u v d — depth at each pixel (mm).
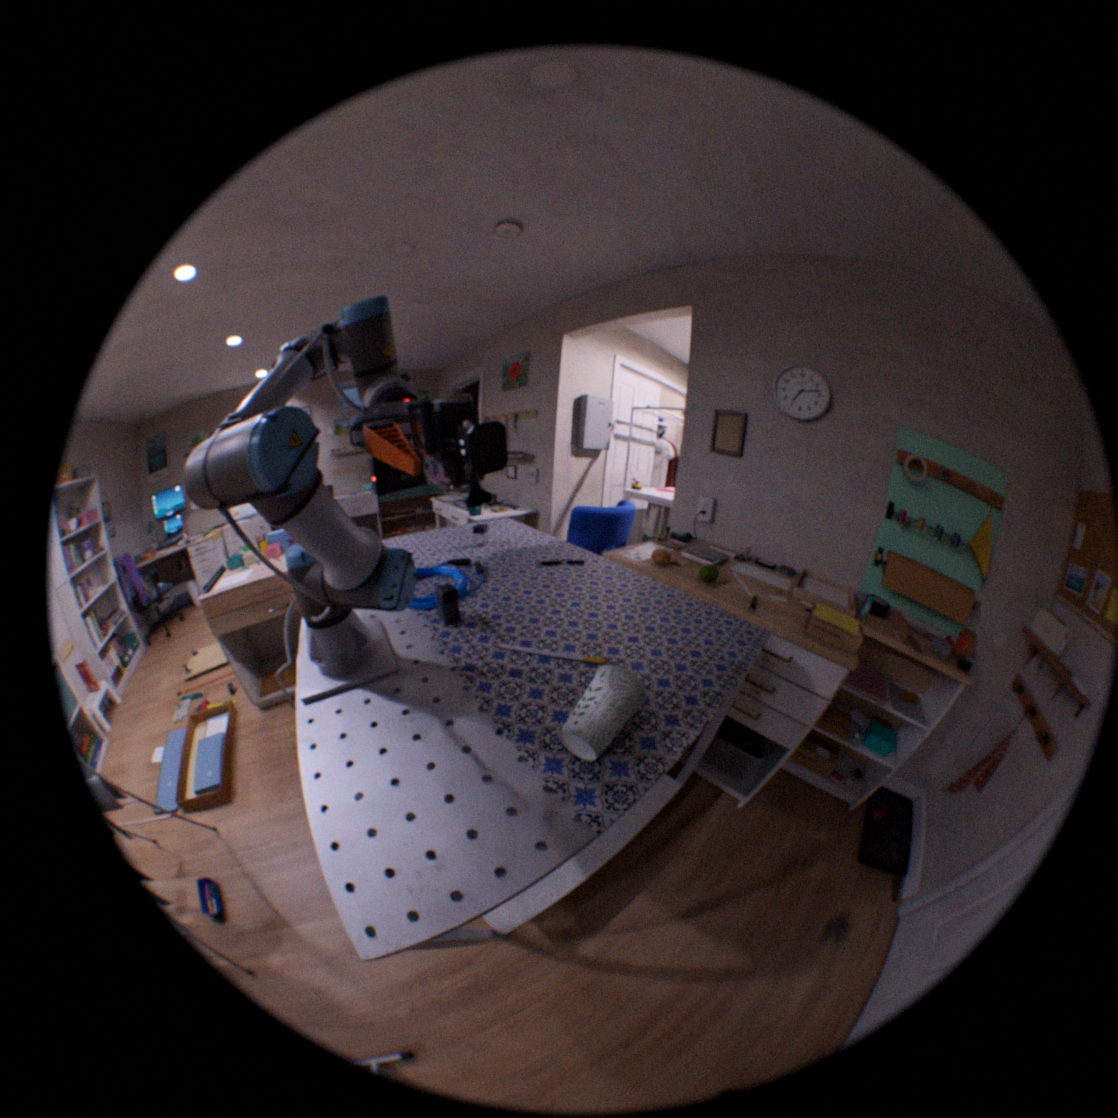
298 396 2079
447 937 179
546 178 403
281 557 1087
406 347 2169
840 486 889
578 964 392
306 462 166
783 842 739
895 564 709
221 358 718
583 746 317
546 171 364
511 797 268
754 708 816
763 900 531
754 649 550
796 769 996
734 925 468
